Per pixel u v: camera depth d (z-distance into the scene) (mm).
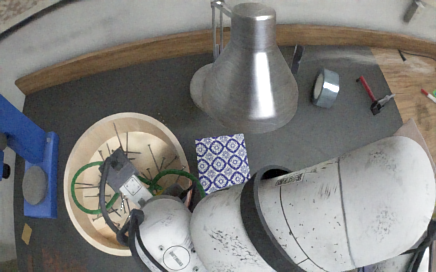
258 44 252
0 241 784
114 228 255
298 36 757
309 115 696
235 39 260
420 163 92
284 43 785
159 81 736
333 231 114
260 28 239
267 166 177
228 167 633
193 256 214
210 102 299
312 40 781
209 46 752
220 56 294
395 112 709
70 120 685
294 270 129
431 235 112
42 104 710
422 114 710
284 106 281
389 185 98
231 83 276
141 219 232
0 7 364
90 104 706
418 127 687
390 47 833
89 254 534
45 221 557
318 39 778
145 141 639
